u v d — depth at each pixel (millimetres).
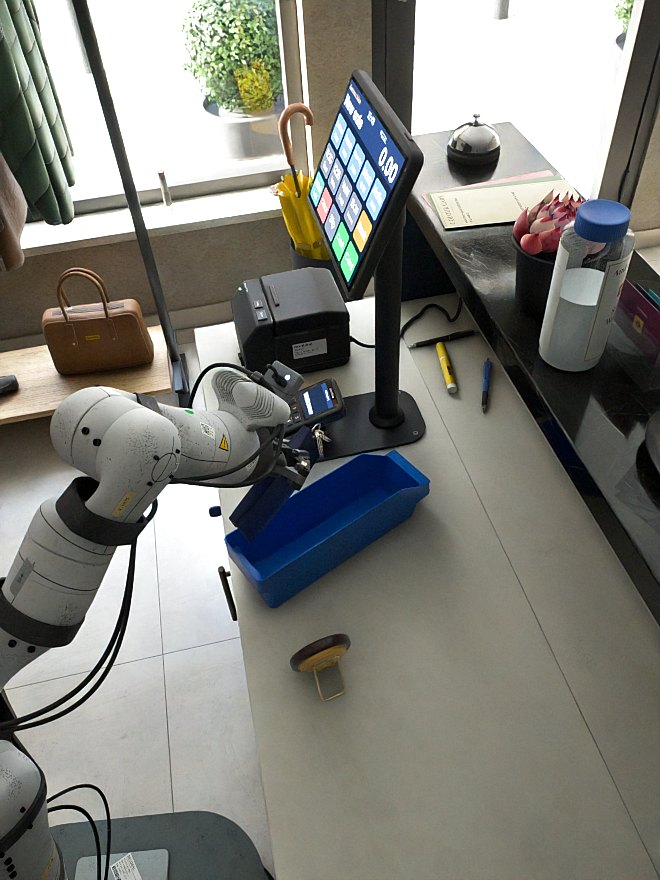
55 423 564
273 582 923
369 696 884
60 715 565
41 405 2132
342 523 1066
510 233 998
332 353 1275
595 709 859
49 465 2215
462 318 1389
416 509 1078
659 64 2364
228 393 717
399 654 920
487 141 1120
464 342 1339
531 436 1168
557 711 860
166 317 2153
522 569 997
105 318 2088
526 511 1065
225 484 640
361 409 1222
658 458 691
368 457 1053
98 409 557
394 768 824
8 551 1999
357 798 804
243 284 1285
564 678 888
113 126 1736
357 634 942
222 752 1593
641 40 2299
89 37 1593
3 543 2019
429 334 1360
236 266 2533
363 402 1233
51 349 2132
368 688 891
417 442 1171
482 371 1281
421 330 1370
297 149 2371
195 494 2107
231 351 1355
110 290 2491
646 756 820
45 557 551
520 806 790
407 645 928
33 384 2199
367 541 1025
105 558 574
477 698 875
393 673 903
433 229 1025
